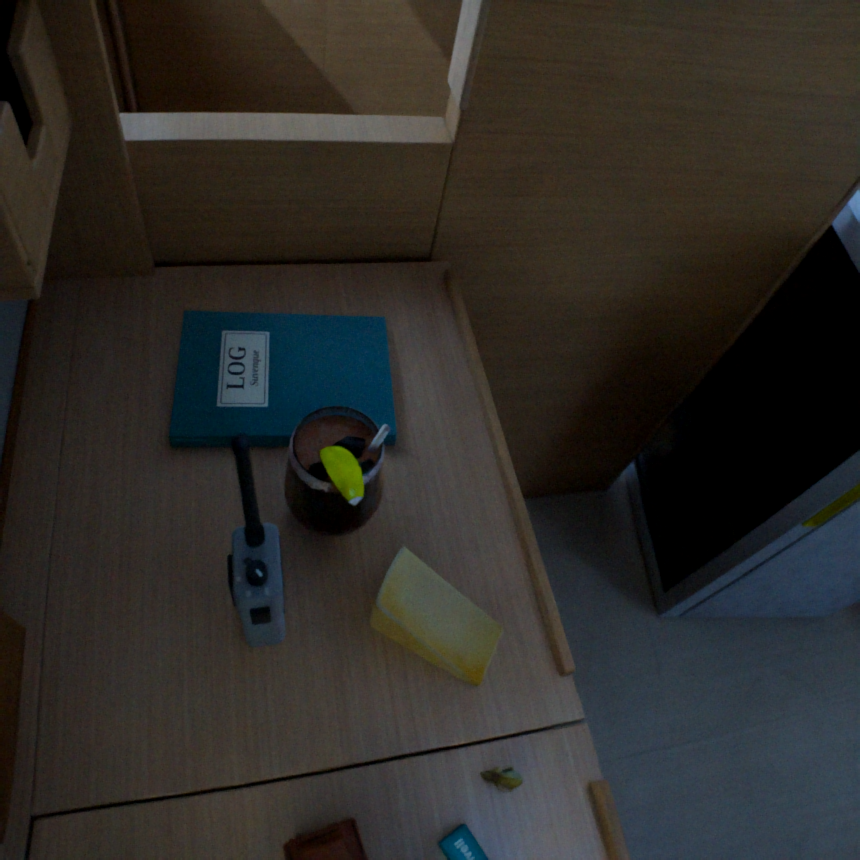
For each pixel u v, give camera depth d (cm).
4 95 47.9
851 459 93.0
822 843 125.5
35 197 45.5
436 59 142.4
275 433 63.7
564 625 142.6
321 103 146.3
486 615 57.6
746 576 123.8
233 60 134.2
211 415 63.8
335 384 68.0
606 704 134.7
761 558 115.8
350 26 132.8
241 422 63.8
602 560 152.5
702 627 147.0
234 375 66.7
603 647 141.2
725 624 148.2
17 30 45.3
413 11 132.5
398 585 53.7
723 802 127.0
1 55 47.0
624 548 155.1
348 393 67.6
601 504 160.8
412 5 131.4
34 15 47.5
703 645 144.7
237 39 130.6
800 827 126.3
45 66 49.0
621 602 147.5
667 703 136.5
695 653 143.4
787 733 136.3
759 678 142.2
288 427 64.3
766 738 135.1
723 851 122.0
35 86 46.4
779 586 129.8
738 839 123.6
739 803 127.2
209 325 69.8
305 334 71.1
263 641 52.9
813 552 114.4
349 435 54.5
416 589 54.6
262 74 138.0
